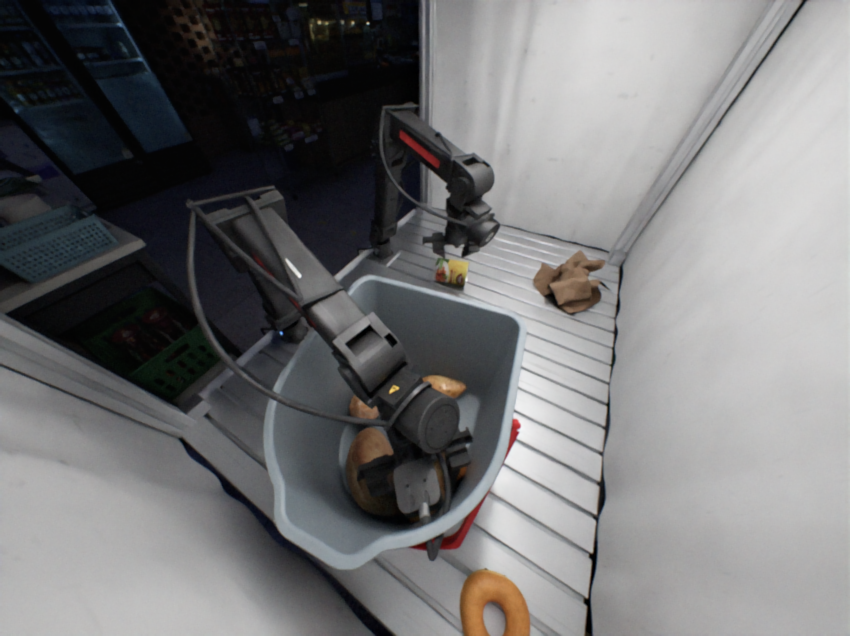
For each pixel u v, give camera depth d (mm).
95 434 322
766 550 209
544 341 686
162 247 2367
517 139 854
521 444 532
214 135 3891
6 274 759
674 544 290
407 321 506
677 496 318
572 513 447
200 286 2001
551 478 482
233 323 1746
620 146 745
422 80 839
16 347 318
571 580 393
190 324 1370
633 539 350
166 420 510
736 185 443
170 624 164
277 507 247
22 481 190
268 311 576
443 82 853
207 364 1298
